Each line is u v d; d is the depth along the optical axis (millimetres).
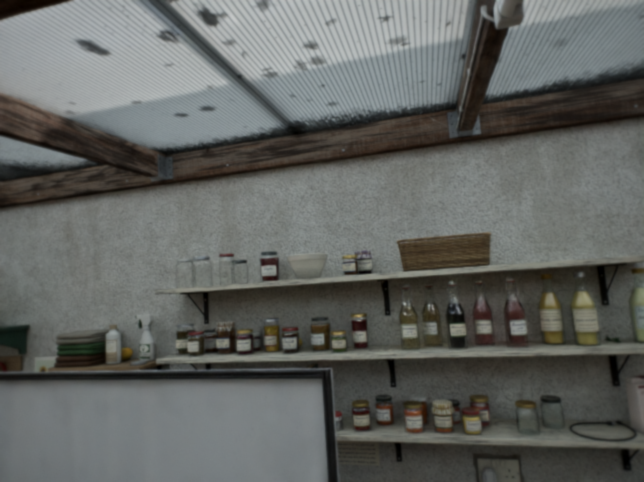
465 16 1038
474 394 1620
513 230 1635
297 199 1874
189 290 1729
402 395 1687
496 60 1029
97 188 2101
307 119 1685
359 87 1413
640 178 1541
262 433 1127
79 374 1268
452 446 1624
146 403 1235
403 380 1691
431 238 1503
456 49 1203
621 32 1181
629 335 1507
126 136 1714
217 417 1163
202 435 1170
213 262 1953
